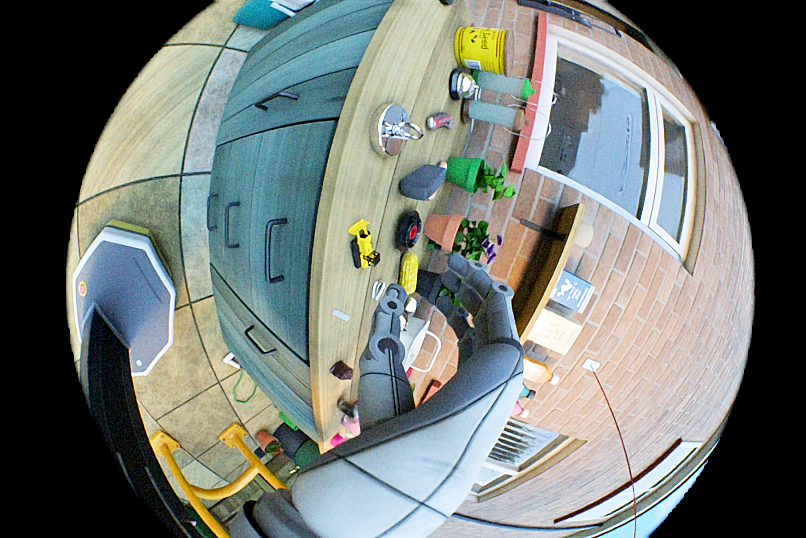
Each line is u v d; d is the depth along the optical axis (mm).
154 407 390
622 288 528
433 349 942
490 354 78
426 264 796
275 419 1543
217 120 436
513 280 718
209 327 796
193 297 670
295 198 319
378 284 472
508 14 298
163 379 495
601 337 605
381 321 134
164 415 452
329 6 152
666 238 416
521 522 1152
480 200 692
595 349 626
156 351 358
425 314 909
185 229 539
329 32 189
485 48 248
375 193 335
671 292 399
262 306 473
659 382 455
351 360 517
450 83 347
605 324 588
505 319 106
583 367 660
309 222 318
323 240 284
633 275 494
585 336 636
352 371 459
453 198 728
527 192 613
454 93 372
